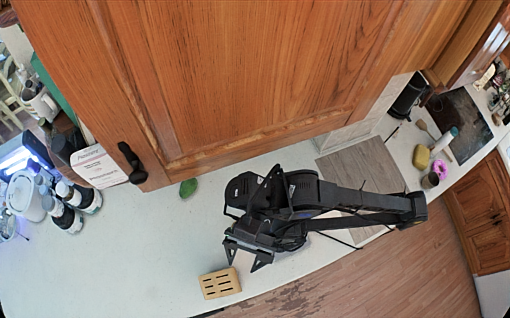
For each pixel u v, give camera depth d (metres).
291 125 0.497
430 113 1.231
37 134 2.020
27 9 0.119
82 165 0.347
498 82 1.399
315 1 0.247
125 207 0.930
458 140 1.172
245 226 0.407
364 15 0.287
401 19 0.313
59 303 0.712
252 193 0.446
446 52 0.635
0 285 0.659
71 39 0.171
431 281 1.658
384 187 1.032
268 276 0.862
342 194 0.501
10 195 0.702
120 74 0.239
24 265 0.747
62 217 0.774
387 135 1.148
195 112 0.345
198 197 0.972
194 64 0.270
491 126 1.269
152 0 0.182
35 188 0.795
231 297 0.821
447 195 1.929
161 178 0.465
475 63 0.577
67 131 0.479
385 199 0.557
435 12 0.463
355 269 1.721
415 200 0.602
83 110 0.248
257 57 0.298
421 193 0.618
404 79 0.785
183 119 0.347
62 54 0.177
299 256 0.898
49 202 0.710
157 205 0.946
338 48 0.334
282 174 0.477
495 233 1.326
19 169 1.013
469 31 0.510
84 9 0.155
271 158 1.060
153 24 0.205
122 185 0.967
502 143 1.218
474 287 1.592
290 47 0.302
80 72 0.205
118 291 0.785
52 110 0.460
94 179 0.395
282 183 0.498
